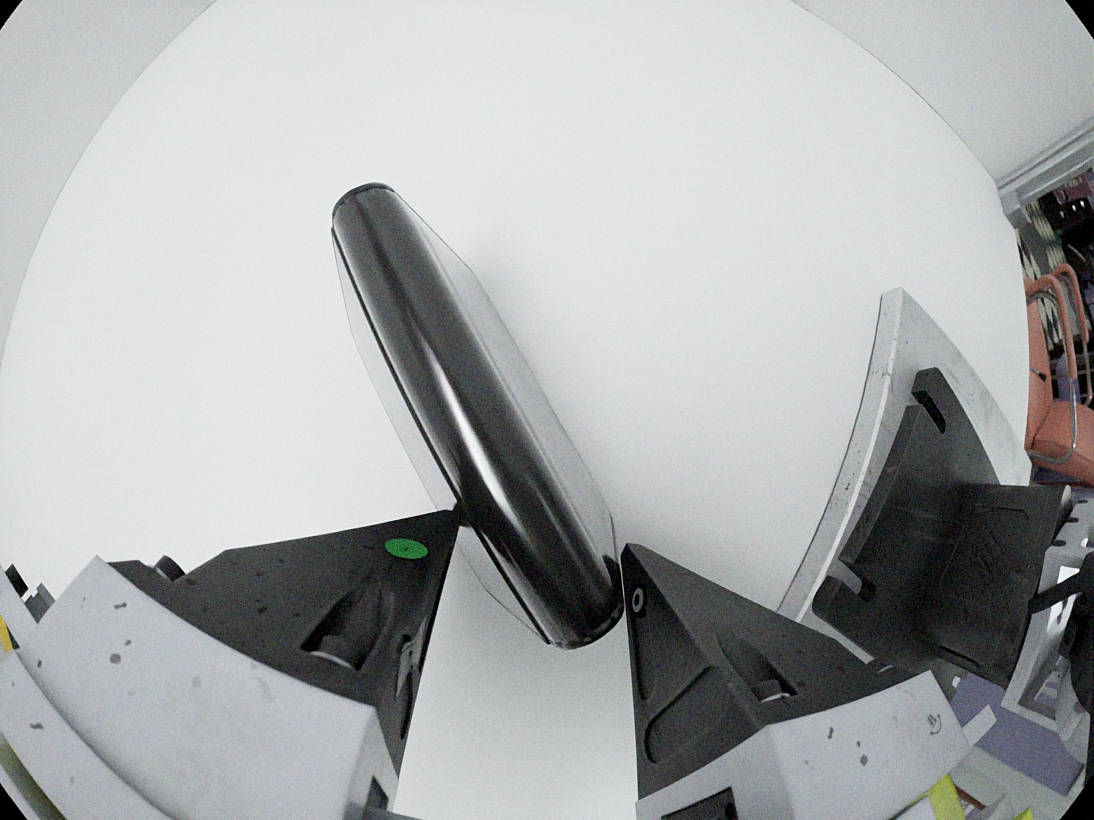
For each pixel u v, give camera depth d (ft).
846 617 0.360
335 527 0.449
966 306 0.499
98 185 0.506
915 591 0.362
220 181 0.494
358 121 0.503
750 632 0.178
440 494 0.320
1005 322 0.503
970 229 0.523
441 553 0.220
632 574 0.280
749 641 0.169
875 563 0.367
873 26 0.475
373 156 0.495
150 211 0.491
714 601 0.218
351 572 0.169
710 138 0.507
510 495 0.221
